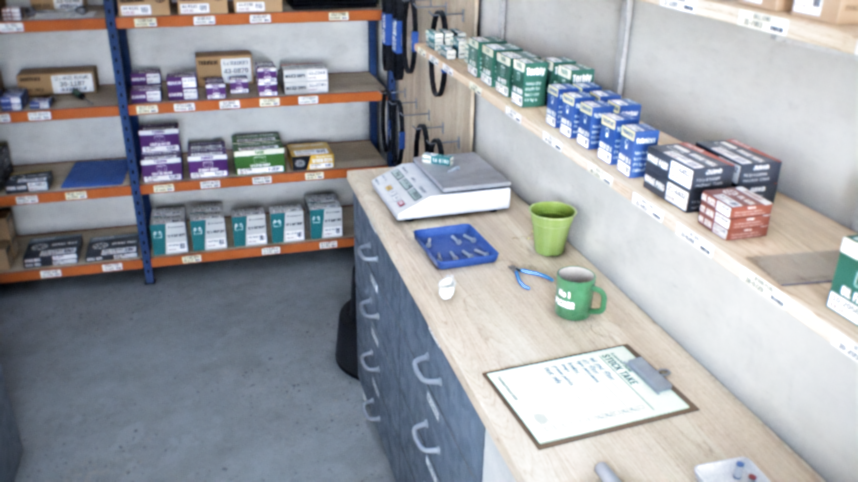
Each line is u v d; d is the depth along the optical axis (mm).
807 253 979
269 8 3294
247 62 3600
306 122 3970
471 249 1905
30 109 3185
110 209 3870
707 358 1441
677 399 1345
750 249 988
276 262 3850
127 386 2866
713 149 1156
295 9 3376
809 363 1181
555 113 1478
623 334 1553
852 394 1102
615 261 1747
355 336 2878
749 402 1333
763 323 1277
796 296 872
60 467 2453
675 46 1436
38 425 2644
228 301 3477
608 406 1324
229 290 3573
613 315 1623
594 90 1477
